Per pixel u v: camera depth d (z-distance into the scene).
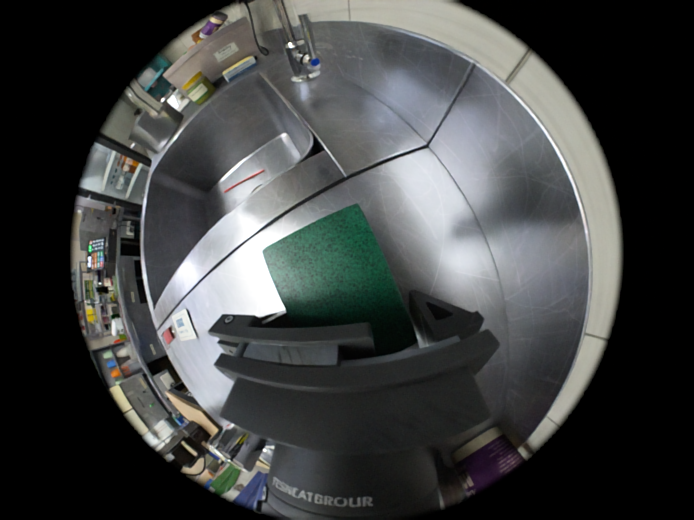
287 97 0.133
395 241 0.115
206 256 0.127
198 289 0.126
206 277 0.126
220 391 0.119
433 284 0.111
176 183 0.286
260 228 0.124
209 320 0.123
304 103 0.130
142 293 0.674
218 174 0.414
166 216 0.245
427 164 0.116
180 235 0.293
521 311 0.077
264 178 0.428
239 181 0.436
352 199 0.118
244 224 0.124
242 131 0.326
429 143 0.116
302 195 0.121
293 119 0.157
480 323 0.055
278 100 0.168
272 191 0.124
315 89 0.131
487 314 0.104
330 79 0.131
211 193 0.447
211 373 0.121
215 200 0.442
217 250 0.126
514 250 0.076
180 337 0.123
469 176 0.093
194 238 0.352
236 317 0.062
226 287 0.123
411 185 0.116
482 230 0.109
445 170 0.114
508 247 0.082
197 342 0.124
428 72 0.050
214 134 0.264
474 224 0.110
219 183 0.446
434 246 0.112
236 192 0.434
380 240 0.115
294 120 0.155
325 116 0.126
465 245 0.110
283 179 0.124
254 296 0.120
